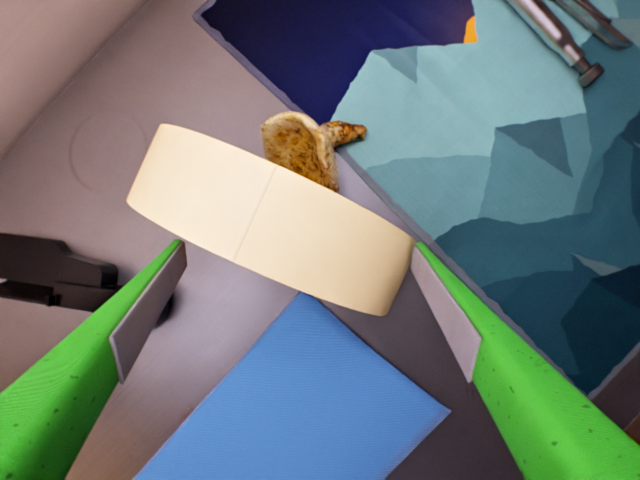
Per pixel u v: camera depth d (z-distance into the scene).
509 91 0.266
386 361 0.266
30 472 0.065
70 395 0.081
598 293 0.262
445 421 0.267
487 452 0.266
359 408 0.266
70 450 0.079
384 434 0.266
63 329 0.280
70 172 0.280
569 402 0.081
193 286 0.275
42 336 0.280
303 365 0.268
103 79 0.279
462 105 0.267
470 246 0.266
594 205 0.263
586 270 0.263
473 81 0.267
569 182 0.264
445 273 0.141
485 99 0.266
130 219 0.278
